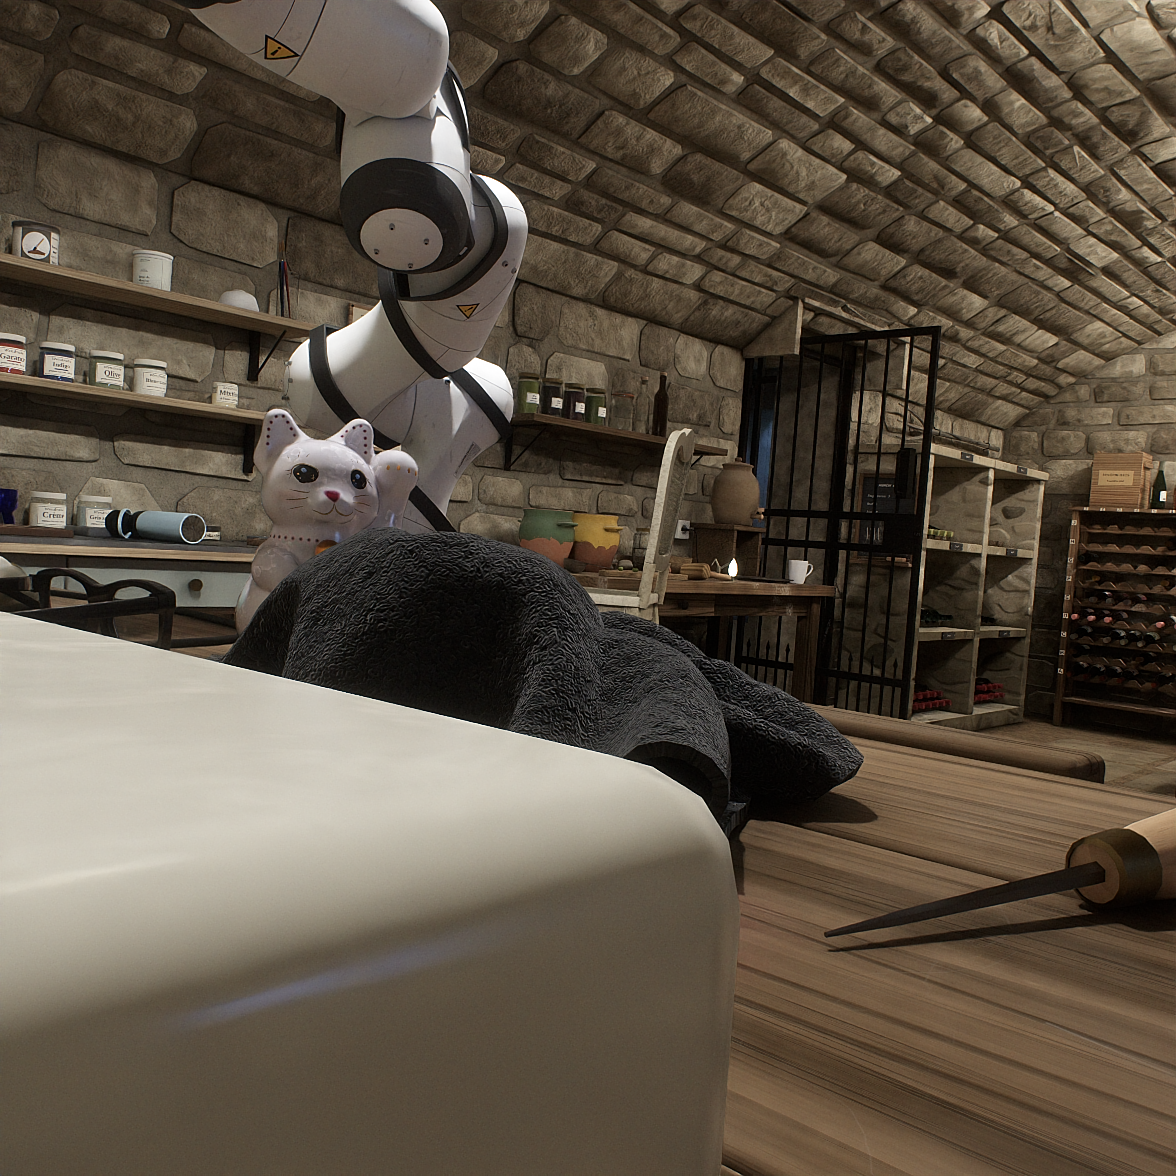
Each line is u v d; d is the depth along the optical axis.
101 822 0.065
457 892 0.072
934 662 6.793
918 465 6.023
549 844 0.080
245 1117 0.058
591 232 4.176
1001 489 7.353
